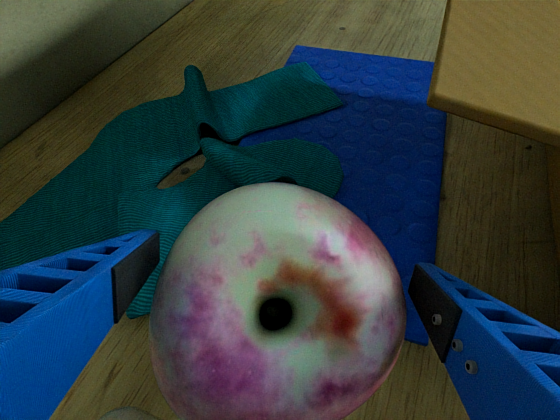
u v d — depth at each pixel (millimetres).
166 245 215
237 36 400
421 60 346
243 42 391
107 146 290
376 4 432
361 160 267
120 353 193
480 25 98
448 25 96
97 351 194
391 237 225
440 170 258
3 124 301
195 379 81
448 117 300
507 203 243
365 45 376
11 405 52
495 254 219
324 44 381
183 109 313
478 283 208
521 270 212
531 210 238
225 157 235
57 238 233
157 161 277
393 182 253
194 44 393
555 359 62
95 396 181
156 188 258
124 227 222
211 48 386
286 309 95
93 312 73
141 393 181
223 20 424
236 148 269
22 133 311
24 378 54
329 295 84
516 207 240
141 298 198
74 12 327
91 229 237
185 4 457
